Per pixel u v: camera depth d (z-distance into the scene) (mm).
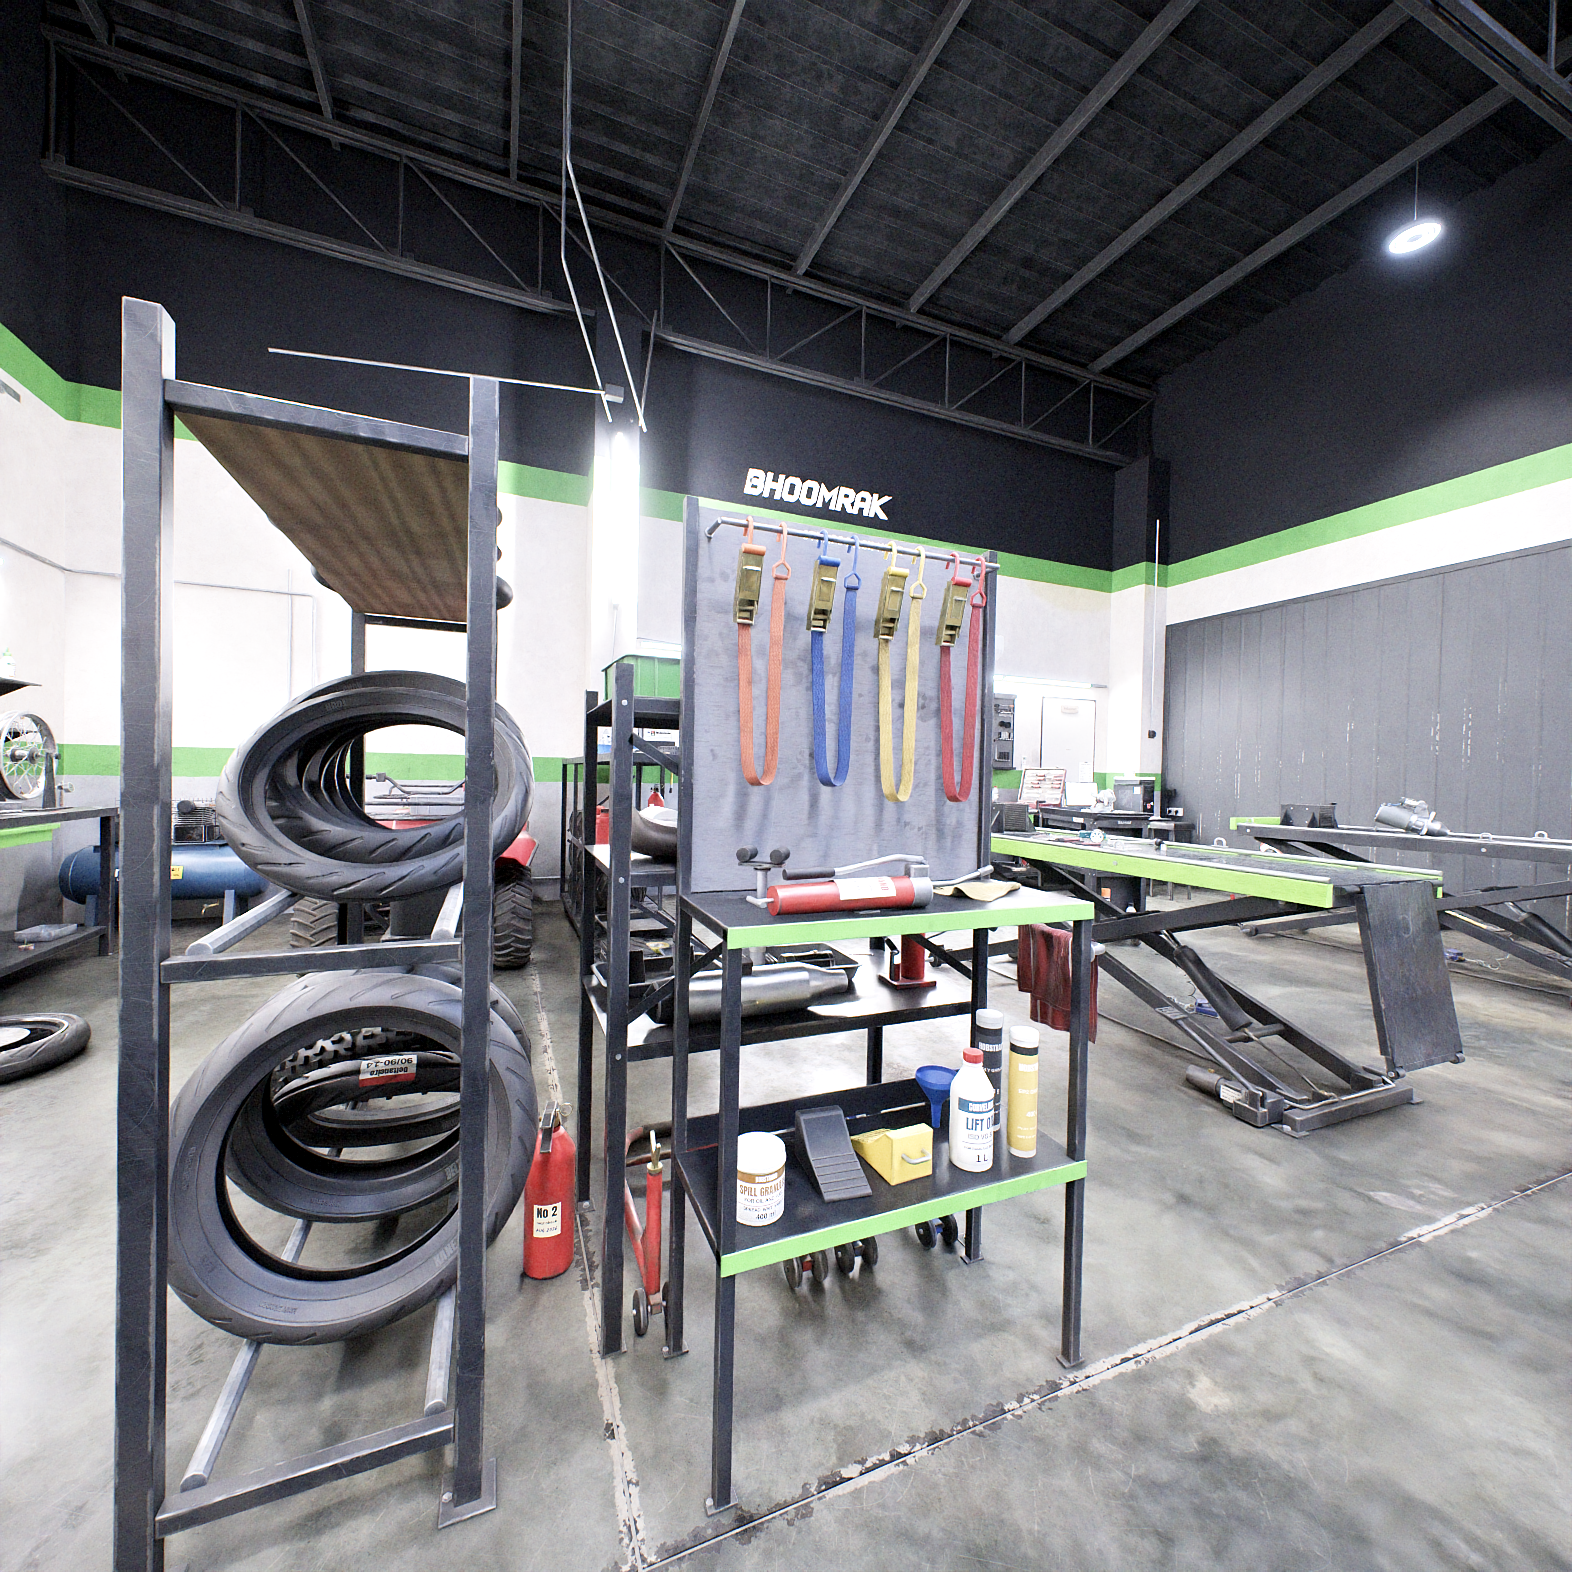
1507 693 5288
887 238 6103
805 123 5025
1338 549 6365
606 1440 1143
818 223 5899
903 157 5305
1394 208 5685
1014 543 7692
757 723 1358
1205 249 6157
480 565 1015
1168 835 7435
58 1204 1722
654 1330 1370
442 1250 1257
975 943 1577
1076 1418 1201
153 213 4747
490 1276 1506
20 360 4162
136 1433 883
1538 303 5164
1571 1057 2879
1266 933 5147
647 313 6064
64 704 4624
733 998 1024
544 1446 1131
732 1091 1027
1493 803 5353
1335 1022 3240
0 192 3982
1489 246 5425
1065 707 8009
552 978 3664
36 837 3295
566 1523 1017
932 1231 1603
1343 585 6323
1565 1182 1959
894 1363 1305
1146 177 5393
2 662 3892
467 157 5342
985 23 4356
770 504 6552
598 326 5501
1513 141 5043
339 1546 981
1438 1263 1613
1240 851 2990
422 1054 1559
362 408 5248
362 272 5229
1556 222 5083
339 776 2078
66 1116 2147
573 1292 1465
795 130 5060
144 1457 886
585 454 5887
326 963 955
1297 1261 1609
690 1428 1167
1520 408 5245
